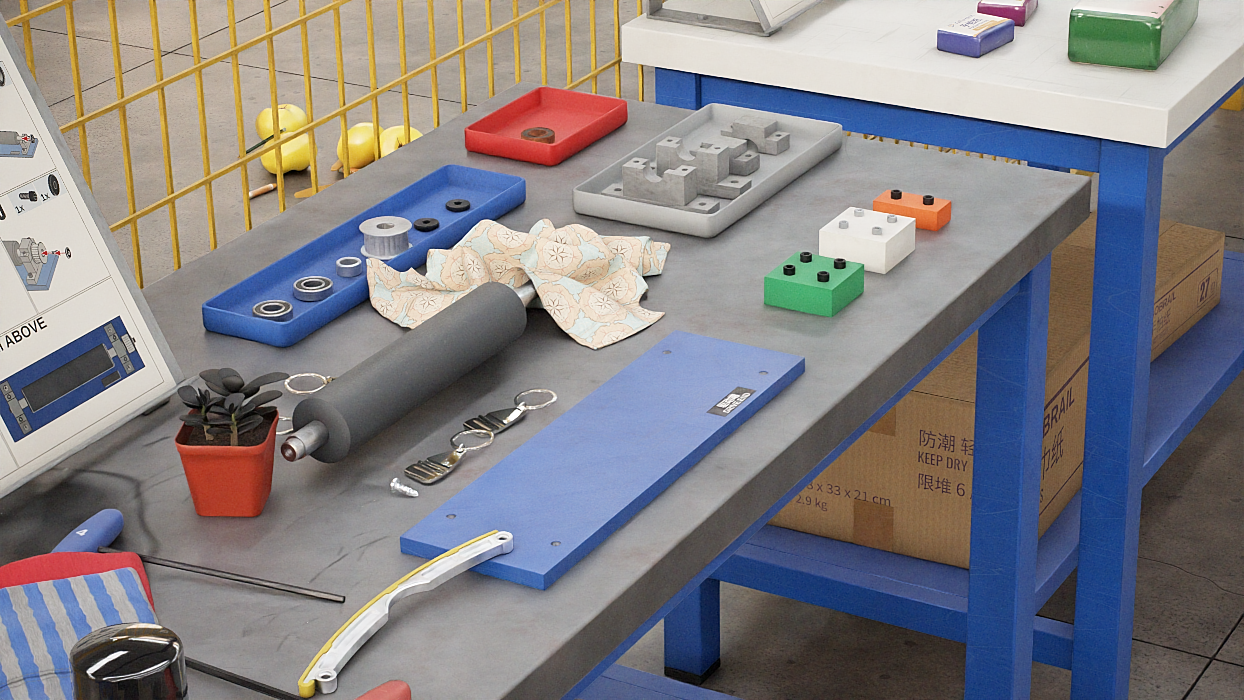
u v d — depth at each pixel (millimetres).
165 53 5381
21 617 1688
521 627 1699
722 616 3299
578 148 2483
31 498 1875
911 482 3015
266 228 2331
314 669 1638
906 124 2753
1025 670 2587
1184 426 3369
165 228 4514
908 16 2849
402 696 1600
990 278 2227
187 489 1882
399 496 1866
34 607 1699
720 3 2905
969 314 2200
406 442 1943
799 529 3112
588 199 2333
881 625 3272
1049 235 2335
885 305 2152
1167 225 3671
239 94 2321
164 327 2141
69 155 1991
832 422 1992
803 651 3220
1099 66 2686
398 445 1939
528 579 1744
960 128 2723
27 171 1955
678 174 2307
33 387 1905
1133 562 2839
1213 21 2813
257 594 1745
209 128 4967
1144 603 3307
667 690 2804
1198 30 2786
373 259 2177
